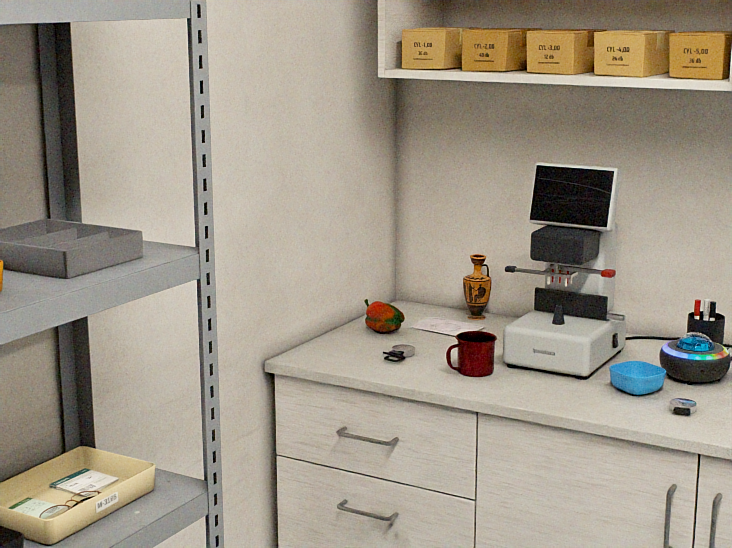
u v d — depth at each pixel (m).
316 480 2.645
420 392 2.441
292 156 2.653
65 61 1.970
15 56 1.916
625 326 2.676
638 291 2.819
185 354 2.397
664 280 2.782
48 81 1.970
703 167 2.682
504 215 2.956
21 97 1.937
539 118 2.857
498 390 2.437
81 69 2.049
